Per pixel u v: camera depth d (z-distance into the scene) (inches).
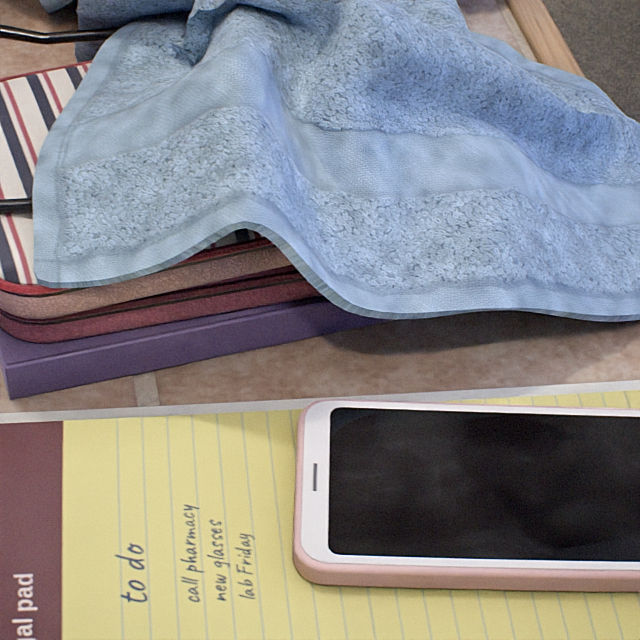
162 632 18.80
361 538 19.45
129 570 19.48
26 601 19.05
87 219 20.75
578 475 20.31
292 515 20.23
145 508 20.23
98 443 21.03
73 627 18.80
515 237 21.99
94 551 19.68
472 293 21.42
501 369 22.76
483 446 20.65
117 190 20.78
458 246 21.67
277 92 21.25
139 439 21.11
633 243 24.29
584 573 19.17
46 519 20.03
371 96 21.74
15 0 29.66
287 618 19.02
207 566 19.57
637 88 84.78
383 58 21.43
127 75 23.41
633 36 88.71
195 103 20.54
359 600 19.26
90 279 20.36
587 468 20.41
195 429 21.28
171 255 20.02
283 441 21.17
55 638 18.67
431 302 21.29
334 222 21.42
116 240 20.54
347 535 19.48
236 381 22.38
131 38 24.22
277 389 22.30
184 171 20.35
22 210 21.18
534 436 20.80
